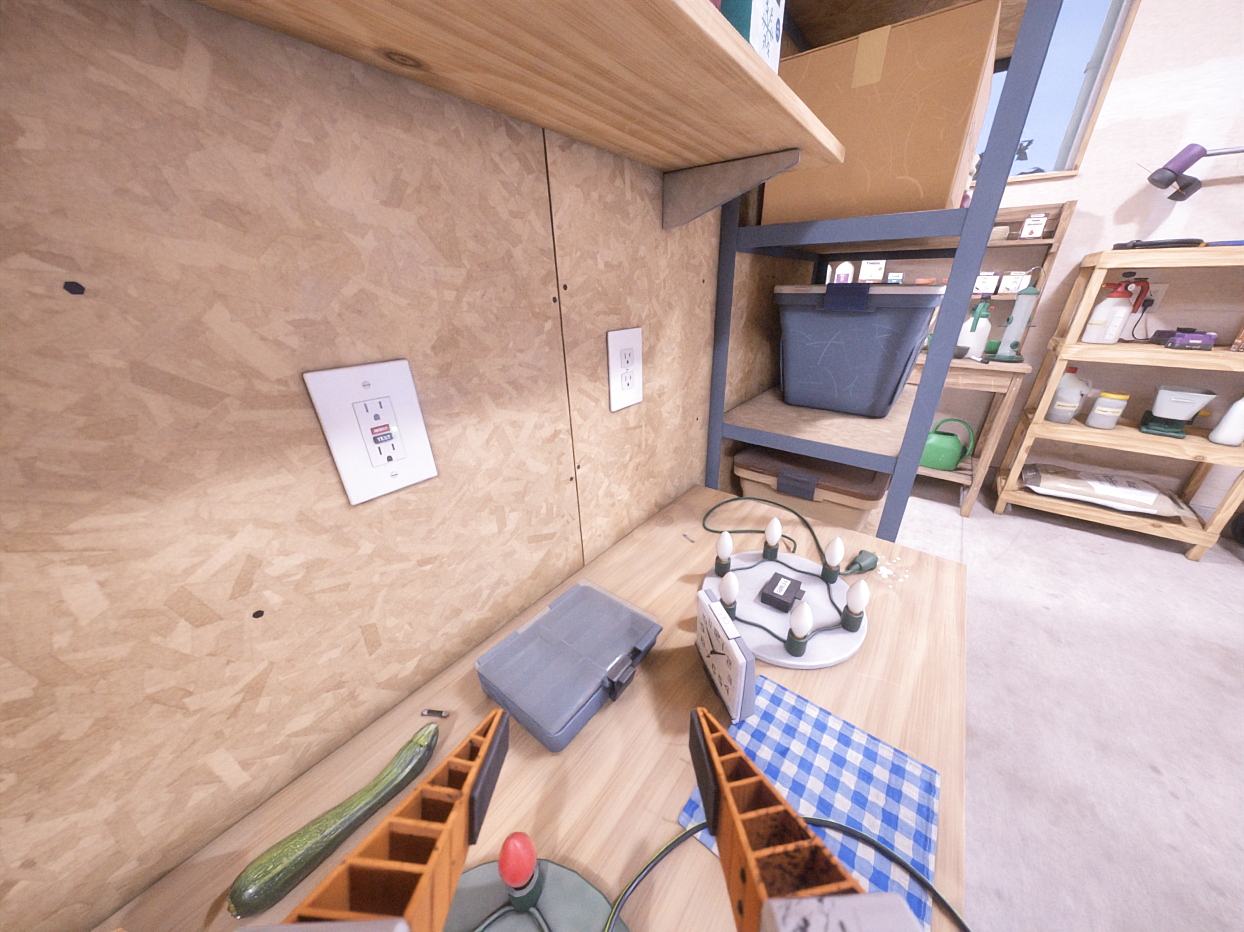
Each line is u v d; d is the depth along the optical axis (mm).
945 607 645
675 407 873
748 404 1151
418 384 429
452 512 500
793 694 508
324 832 359
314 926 67
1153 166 1875
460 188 415
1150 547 2051
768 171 569
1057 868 930
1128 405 2184
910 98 639
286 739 410
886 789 412
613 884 349
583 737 463
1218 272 1872
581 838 378
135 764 325
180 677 334
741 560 738
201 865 362
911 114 644
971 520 2292
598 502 735
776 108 420
